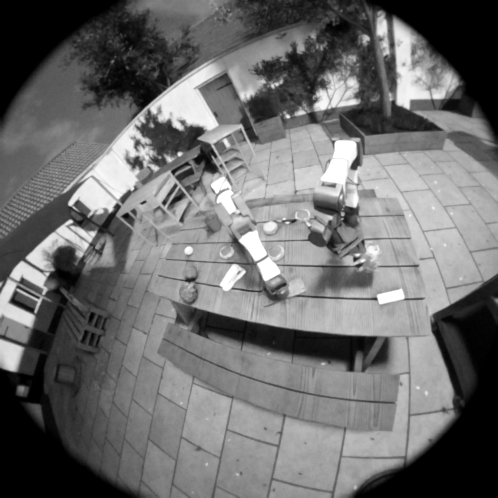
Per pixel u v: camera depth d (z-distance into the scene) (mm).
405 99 2044
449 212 1013
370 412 434
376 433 523
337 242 468
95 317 2151
